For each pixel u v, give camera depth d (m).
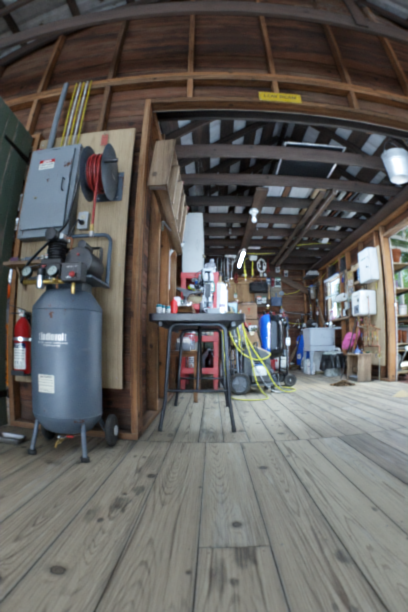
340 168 4.296
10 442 1.515
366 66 2.219
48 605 0.431
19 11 1.844
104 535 0.782
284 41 2.260
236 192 5.561
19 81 2.304
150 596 0.523
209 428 2.191
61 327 1.465
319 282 7.370
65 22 1.548
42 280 1.486
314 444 1.706
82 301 1.539
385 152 2.627
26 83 2.293
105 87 2.142
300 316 7.965
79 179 1.677
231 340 4.175
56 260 1.626
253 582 0.577
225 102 2.114
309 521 0.861
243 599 0.514
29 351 1.835
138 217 2.002
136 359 1.909
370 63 2.224
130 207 2.106
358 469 1.249
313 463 1.400
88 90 2.084
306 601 0.482
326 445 1.665
